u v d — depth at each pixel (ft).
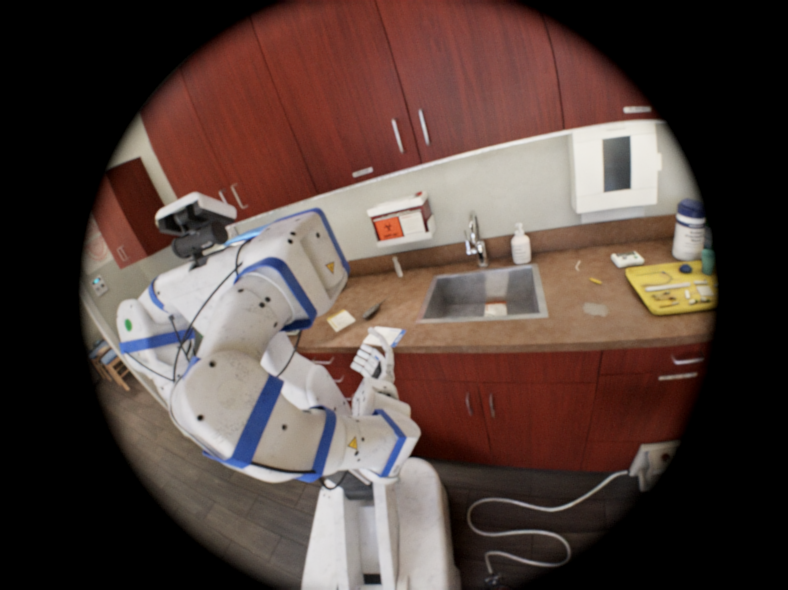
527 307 3.764
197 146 3.411
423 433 4.114
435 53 2.183
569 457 3.447
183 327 2.058
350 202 4.420
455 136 2.529
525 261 3.743
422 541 2.740
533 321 2.750
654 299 2.418
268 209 3.649
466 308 4.169
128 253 5.659
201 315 1.733
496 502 3.857
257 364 0.949
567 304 2.800
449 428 3.834
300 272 1.258
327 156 3.006
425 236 3.930
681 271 2.541
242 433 0.820
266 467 0.827
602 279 2.954
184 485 5.507
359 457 1.218
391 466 1.378
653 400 2.535
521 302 3.897
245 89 2.808
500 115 2.317
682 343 2.015
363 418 1.364
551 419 3.129
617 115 2.004
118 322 1.722
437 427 3.908
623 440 2.981
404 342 3.080
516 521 3.544
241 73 2.711
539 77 2.056
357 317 3.859
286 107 2.814
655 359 2.286
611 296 2.681
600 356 2.460
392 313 3.675
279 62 2.556
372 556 2.847
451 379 3.247
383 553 2.538
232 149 3.291
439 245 4.360
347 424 1.243
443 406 3.586
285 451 0.913
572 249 3.698
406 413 1.713
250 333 1.026
